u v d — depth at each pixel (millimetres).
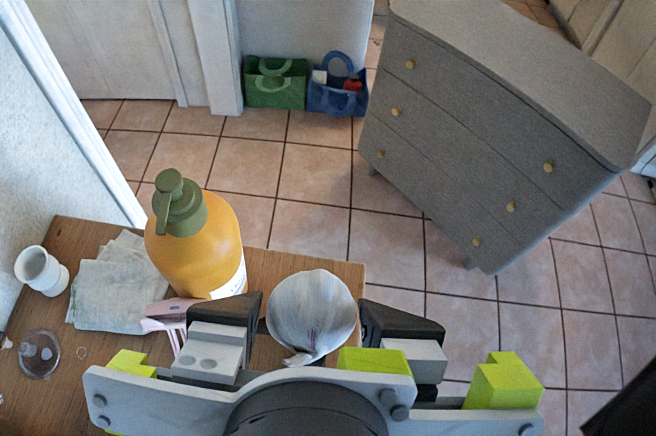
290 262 417
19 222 460
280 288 175
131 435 122
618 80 566
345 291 162
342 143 1572
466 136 843
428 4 830
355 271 394
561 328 937
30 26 402
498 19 754
